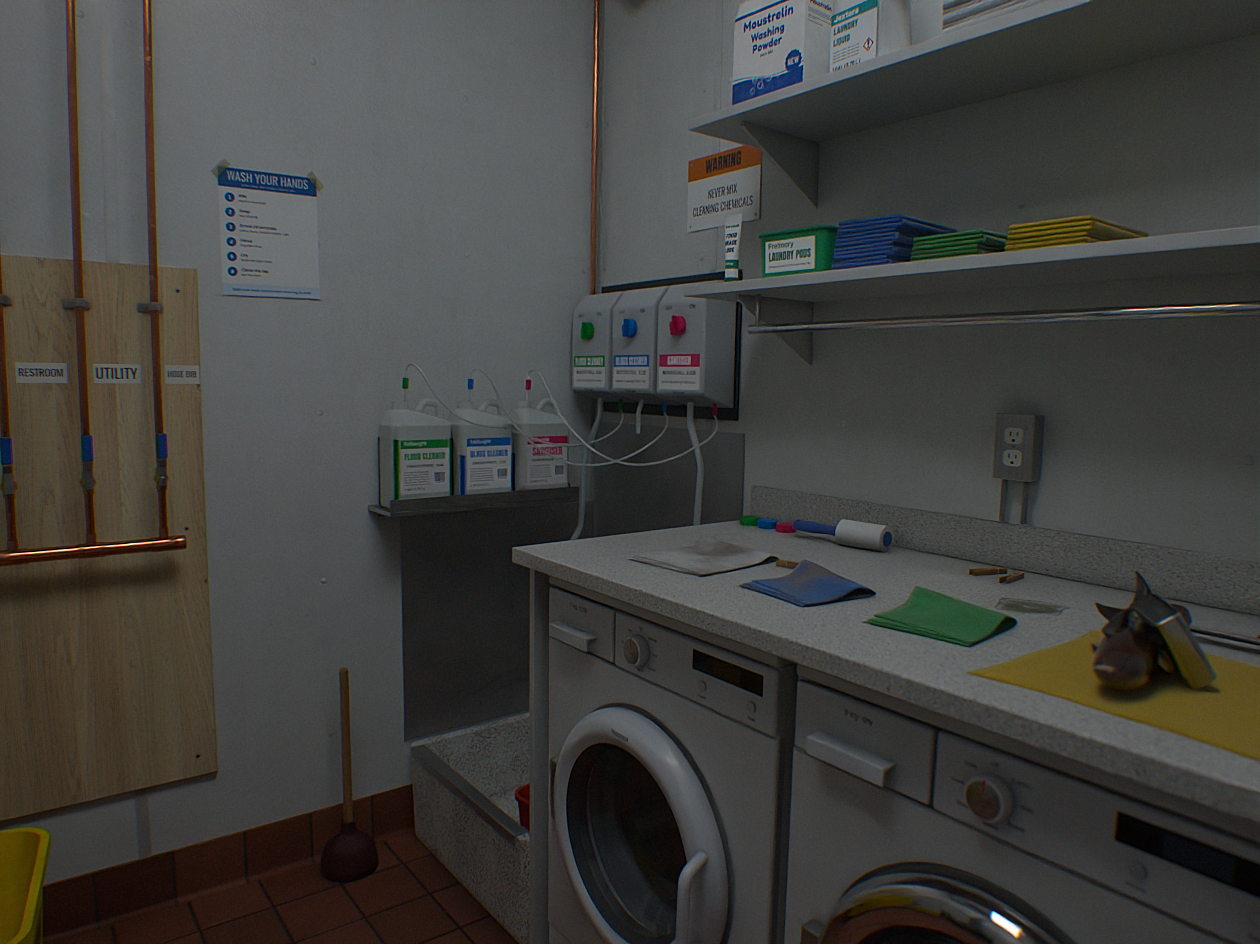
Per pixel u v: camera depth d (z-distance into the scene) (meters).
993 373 1.539
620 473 2.450
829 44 1.652
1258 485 1.219
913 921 0.971
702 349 1.981
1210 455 1.267
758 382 2.006
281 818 2.079
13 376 1.647
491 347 2.306
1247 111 1.200
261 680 2.018
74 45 1.600
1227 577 1.242
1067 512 1.446
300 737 2.090
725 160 2.044
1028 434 1.456
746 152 1.988
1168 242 1.055
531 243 2.349
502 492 2.200
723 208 2.059
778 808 1.209
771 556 1.552
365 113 2.034
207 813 1.970
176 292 1.811
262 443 1.968
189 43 1.788
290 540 2.029
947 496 1.628
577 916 1.635
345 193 2.025
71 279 1.691
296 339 1.991
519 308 2.346
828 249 1.581
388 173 2.084
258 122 1.890
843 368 1.807
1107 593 1.342
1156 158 1.301
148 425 1.804
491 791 2.385
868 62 1.394
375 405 2.125
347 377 2.074
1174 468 1.308
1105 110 1.356
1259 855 0.725
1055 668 0.973
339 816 2.167
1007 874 0.921
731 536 1.792
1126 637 0.906
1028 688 0.909
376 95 2.045
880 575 1.448
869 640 1.077
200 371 1.871
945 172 1.591
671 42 2.180
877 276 1.406
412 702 2.263
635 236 2.342
